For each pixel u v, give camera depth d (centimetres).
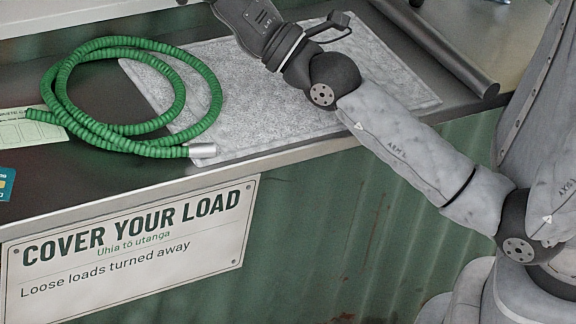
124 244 194.4
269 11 157.1
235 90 164.6
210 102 161.8
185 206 196.5
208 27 175.1
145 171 150.5
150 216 193.6
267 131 159.3
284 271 225.2
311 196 214.6
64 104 153.7
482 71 172.8
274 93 165.5
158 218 194.8
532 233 153.0
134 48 168.6
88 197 145.4
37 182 145.9
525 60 182.2
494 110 228.5
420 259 245.7
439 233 241.9
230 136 157.3
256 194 206.6
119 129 153.6
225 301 218.9
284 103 164.2
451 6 189.9
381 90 158.3
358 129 156.9
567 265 178.6
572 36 148.8
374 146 157.8
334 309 241.5
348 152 213.7
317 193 214.2
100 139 151.2
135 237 194.7
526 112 162.9
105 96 159.9
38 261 186.5
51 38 165.1
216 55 169.7
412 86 171.9
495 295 182.9
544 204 149.5
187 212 197.6
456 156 158.2
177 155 151.4
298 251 222.4
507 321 181.5
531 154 159.6
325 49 175.1
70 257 189.7
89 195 145.7
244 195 202.5
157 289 205.5
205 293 217.0
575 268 178.4
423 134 157.2
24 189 144.7
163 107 159.4
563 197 146.9
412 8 187.7
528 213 152.7
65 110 152.3
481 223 156.8
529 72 166.6
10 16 159.2
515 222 154.9
